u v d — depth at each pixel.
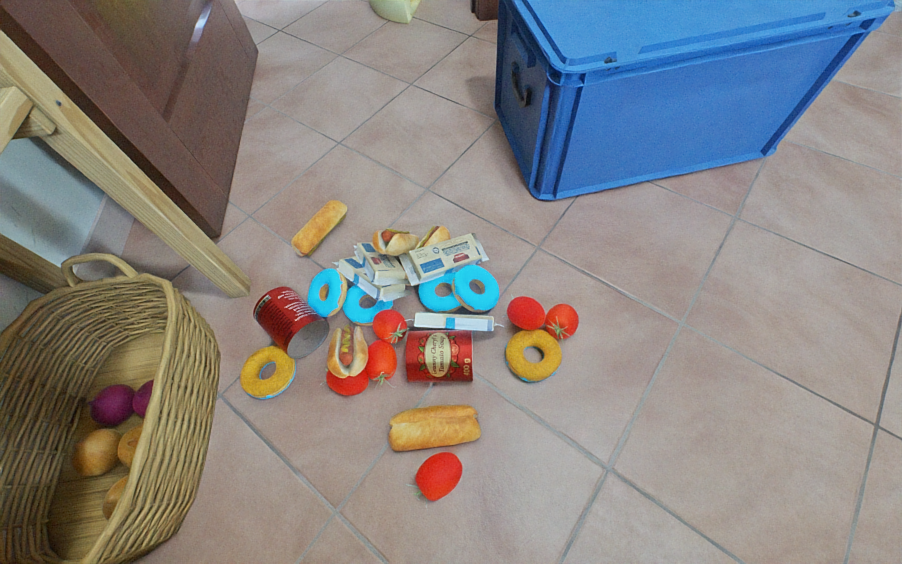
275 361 0.712
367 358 0.647
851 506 0.566
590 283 0.782
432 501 0.606
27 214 0.719
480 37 1.270
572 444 0.633
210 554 0.590
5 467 0.591
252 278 0.844
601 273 0.792
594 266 0.801
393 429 0.617
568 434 0.642
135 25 0.731
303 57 1.282
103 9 0.658
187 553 0.593
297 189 0.973
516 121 0.946
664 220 0.848
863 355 0.674
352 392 0.664
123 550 0.500
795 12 0.663
